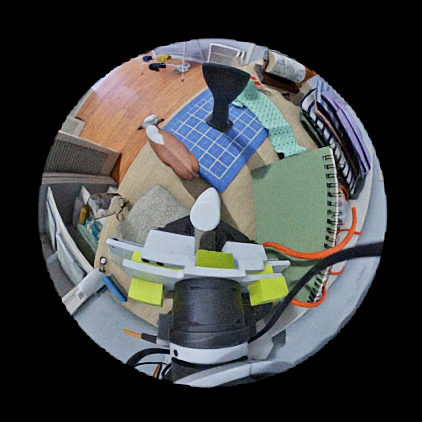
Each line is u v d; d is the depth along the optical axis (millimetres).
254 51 353
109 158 889
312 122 174
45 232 255
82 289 147
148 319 284
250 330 64
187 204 229
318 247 97
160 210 185
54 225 248
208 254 90
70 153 396
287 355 115
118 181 1069
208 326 52
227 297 71
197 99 192
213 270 81
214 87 95
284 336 184
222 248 127
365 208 154
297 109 195
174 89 911
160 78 851
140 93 885
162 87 892
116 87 789
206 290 72
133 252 95
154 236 101
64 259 274
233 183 225
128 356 111
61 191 378
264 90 188
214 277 80
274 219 176
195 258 94
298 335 153
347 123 100
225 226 158
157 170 218
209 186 225
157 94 912
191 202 229
